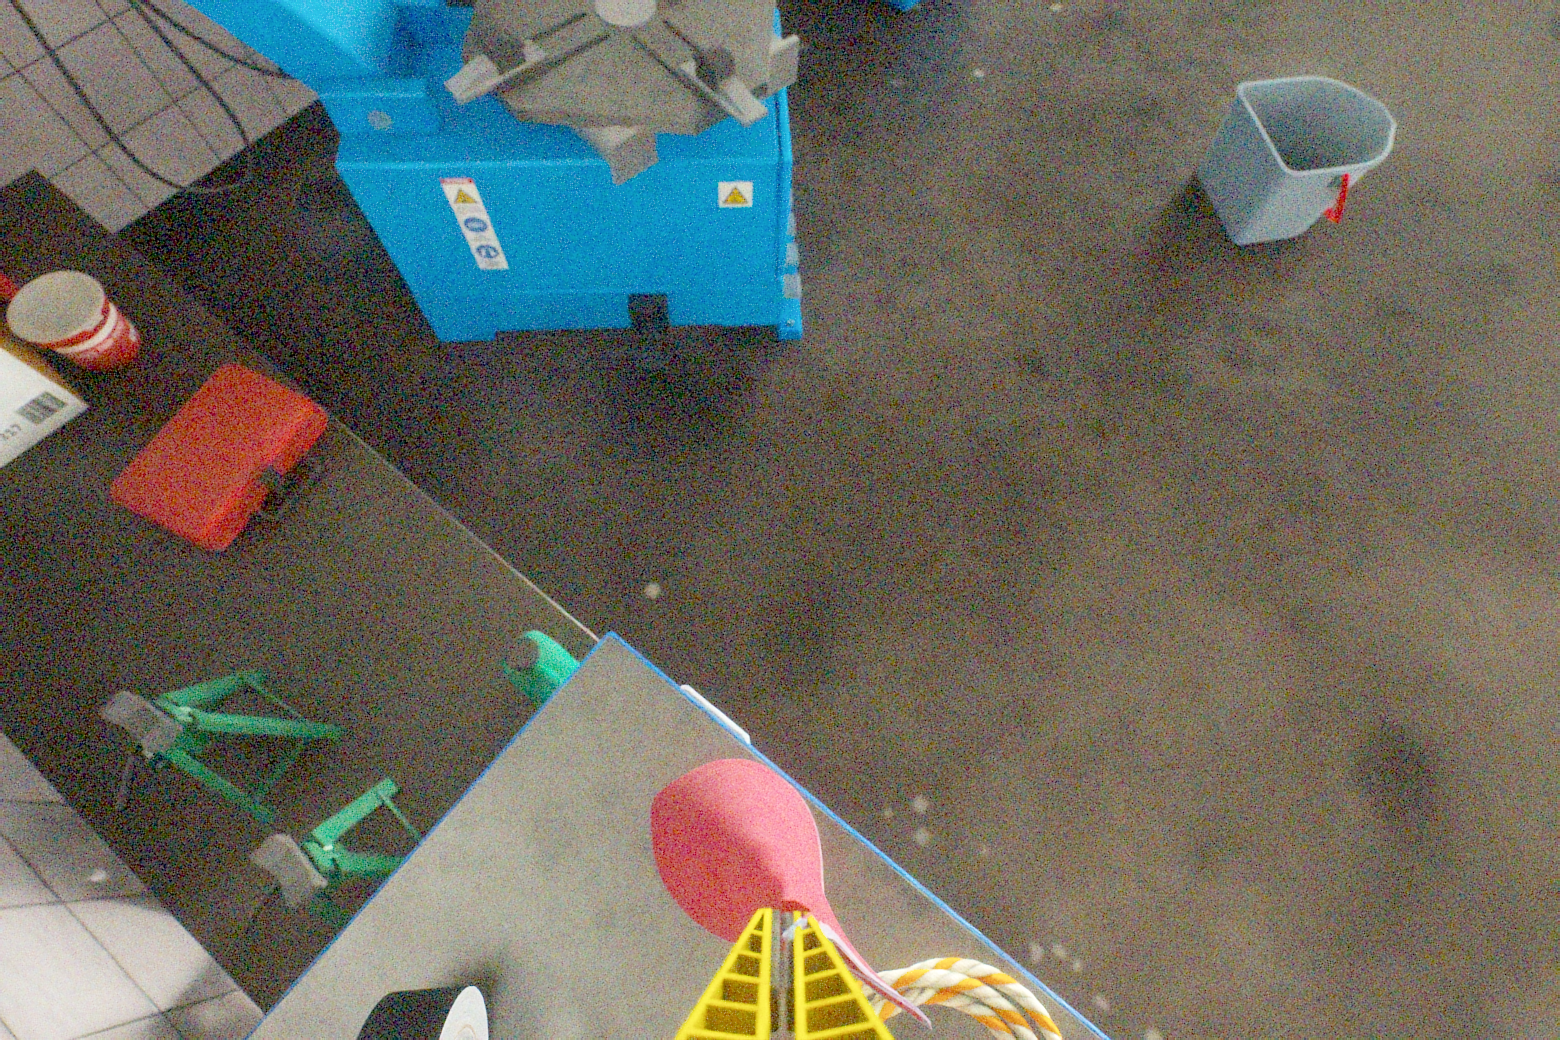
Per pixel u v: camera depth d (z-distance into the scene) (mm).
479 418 1736
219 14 1194
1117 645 1628
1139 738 1557
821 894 303
